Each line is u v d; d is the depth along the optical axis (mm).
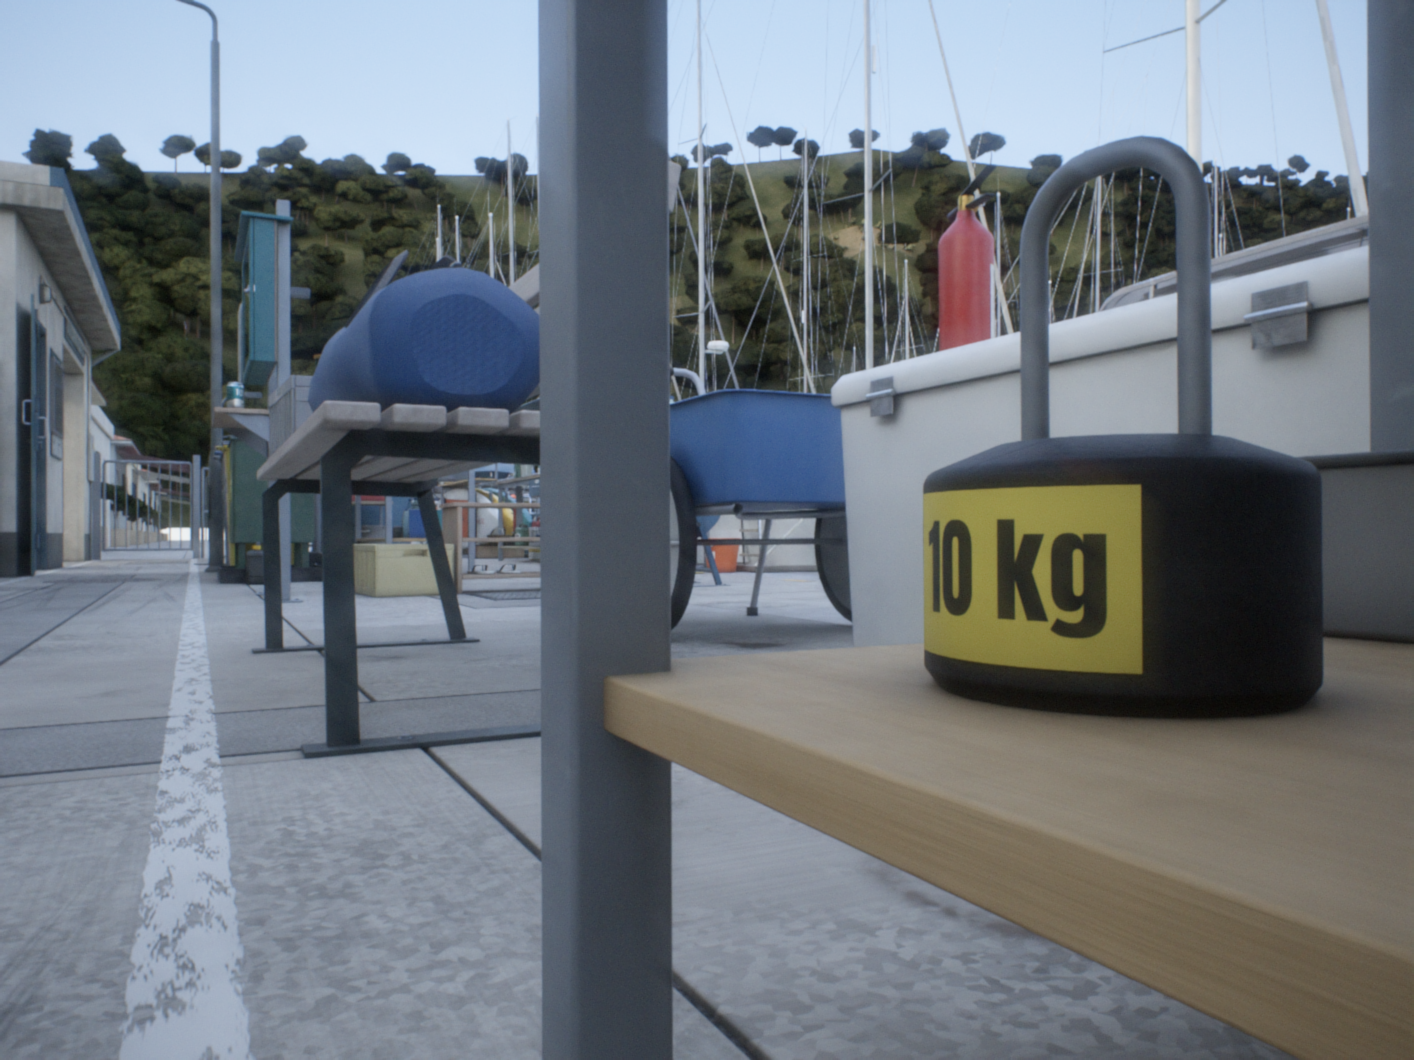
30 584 6241
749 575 7030
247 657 2433
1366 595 605
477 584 5949
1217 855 206
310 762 1303
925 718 359
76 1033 596
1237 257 6077
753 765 344
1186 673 351
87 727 1548
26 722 1596
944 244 2091
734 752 356
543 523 501
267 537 2542
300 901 809
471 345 1464
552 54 487
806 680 452
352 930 749
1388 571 594
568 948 468
